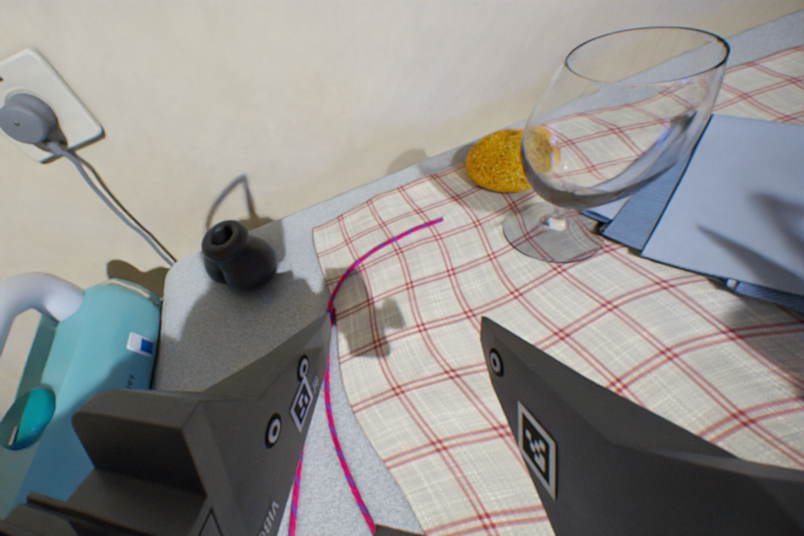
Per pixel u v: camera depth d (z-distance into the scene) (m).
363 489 0.190
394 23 0.318
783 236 0.192
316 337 0.106
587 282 0.221
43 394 0.230
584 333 0.202
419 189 0.323
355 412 0.215
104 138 0.335
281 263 0.323
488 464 0.178
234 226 0.282
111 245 0.440
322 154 0.409
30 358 0.268
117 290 0.307
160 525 0.054
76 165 0.319
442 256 0.267
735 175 0.226
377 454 0.198
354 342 0.245
